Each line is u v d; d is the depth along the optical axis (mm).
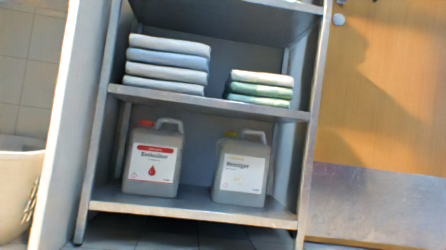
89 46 908
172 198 1106
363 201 1295
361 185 1296
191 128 1439
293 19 1124
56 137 776
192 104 1010
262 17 1142
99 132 959
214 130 1451
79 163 968
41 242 778
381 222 1301
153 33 1433
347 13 1314
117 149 1399
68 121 831
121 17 1216
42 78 1366
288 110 1031
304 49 1514
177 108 1326
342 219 1282
